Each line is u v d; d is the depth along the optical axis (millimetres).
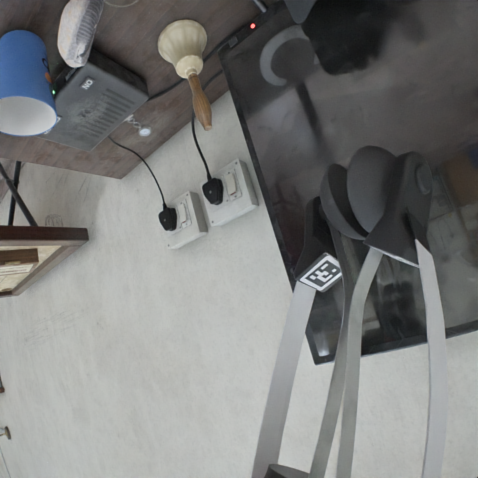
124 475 831
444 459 377
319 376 496
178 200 644
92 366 913
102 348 876
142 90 471
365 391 452
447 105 252
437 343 80
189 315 668
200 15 407
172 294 700
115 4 348
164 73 495
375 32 287
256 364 568
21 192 1281
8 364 1443
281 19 350
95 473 934
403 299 276
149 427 754
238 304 592
